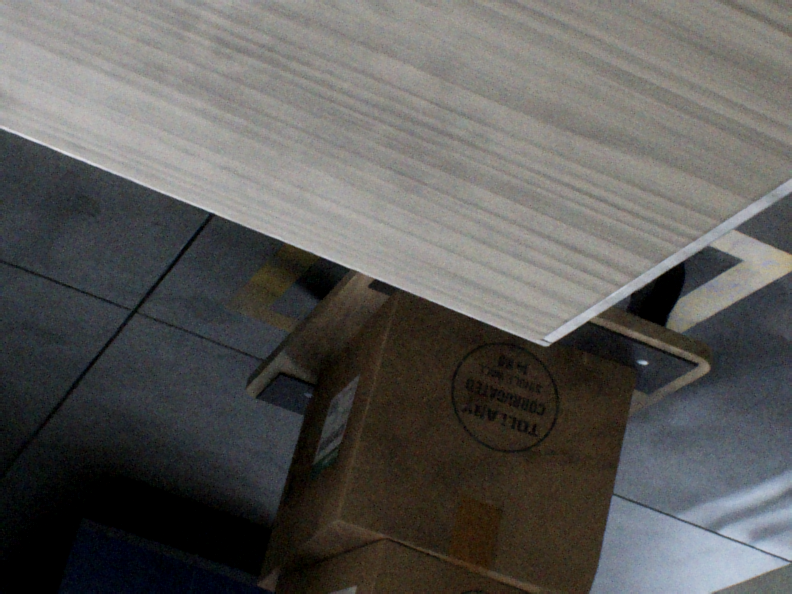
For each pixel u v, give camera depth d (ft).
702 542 9.312
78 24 0.920
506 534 6.008
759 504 8.609
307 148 0.982
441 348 6.173
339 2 0.843
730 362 7.226
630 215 0.964
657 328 6.185
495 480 6.060
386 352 6.106
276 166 1.010
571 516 6.104
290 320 7.922
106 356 8.910
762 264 6.408
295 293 7.640
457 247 1.049
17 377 9.534
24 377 9.507
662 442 8.183
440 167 0.966
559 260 1.032
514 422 6.153
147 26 0.905
